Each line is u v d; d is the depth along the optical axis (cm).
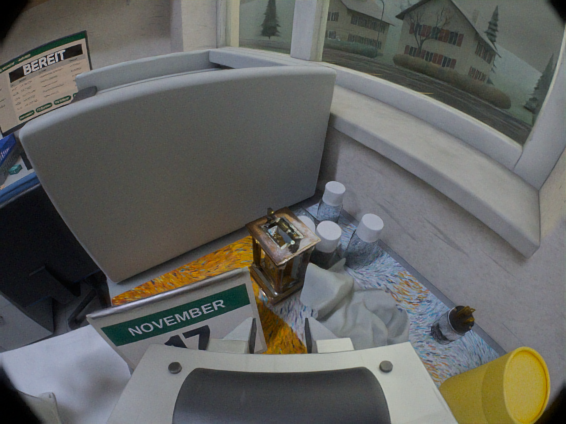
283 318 25.1
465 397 13.2
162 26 92.4
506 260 19.7
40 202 37.9
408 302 27.4
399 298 27.8
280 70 22.8
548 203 18.1
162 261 27.6
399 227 32.4
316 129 31.6
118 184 18.5
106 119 14.7
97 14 66.6
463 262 24.9
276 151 29.4
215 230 30.8
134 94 15.3
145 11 81.5
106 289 92.7
